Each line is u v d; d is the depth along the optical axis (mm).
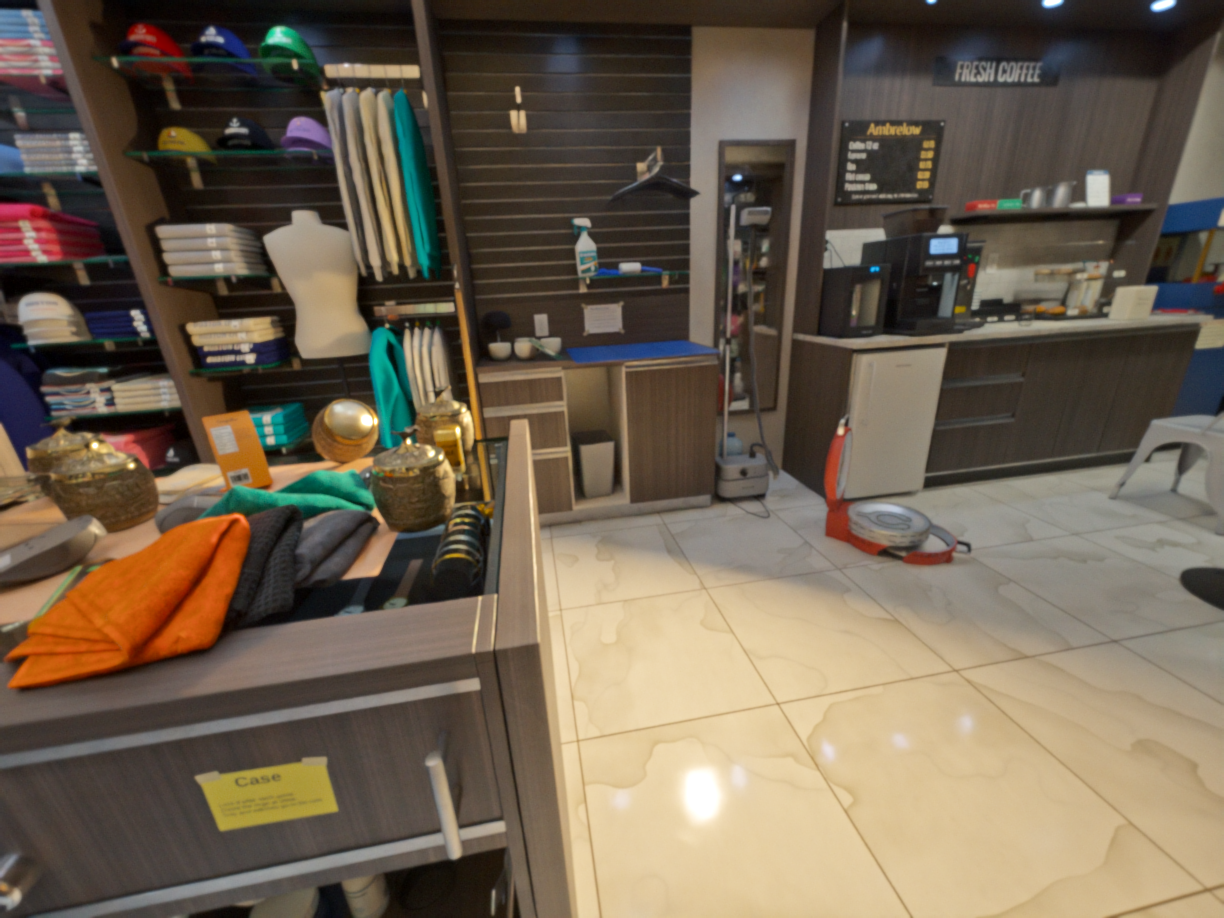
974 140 2757
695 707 1477
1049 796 1178
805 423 2921
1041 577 2002
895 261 2537
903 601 1902
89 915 397
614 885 1049
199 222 2246
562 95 2355
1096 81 2763
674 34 2350
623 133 2451
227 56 1908
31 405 2049
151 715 347
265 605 426
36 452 688
